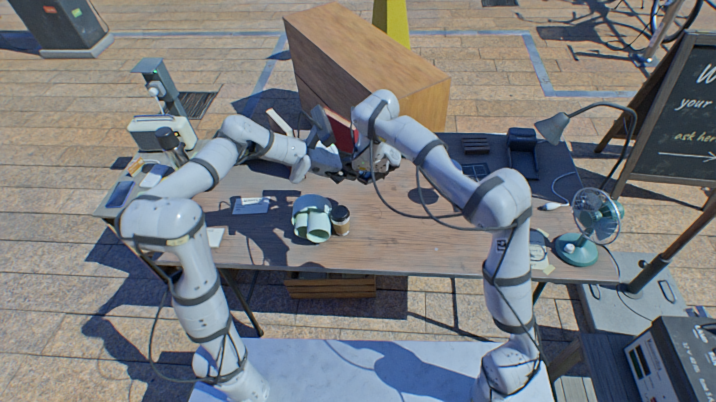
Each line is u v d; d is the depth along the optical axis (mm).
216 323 736
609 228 989
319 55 2133
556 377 1397
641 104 2136
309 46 2204
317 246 1251
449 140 1574
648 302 1786
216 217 1351
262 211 1357
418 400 1062
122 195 1597
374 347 1164
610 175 1181
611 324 1724
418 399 1064
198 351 846
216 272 720
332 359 1146
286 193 1414
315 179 1456
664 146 2022
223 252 1250
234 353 824
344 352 1158
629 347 1078
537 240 1231
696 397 834
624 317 1743
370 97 769
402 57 1982
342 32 2198
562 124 982
